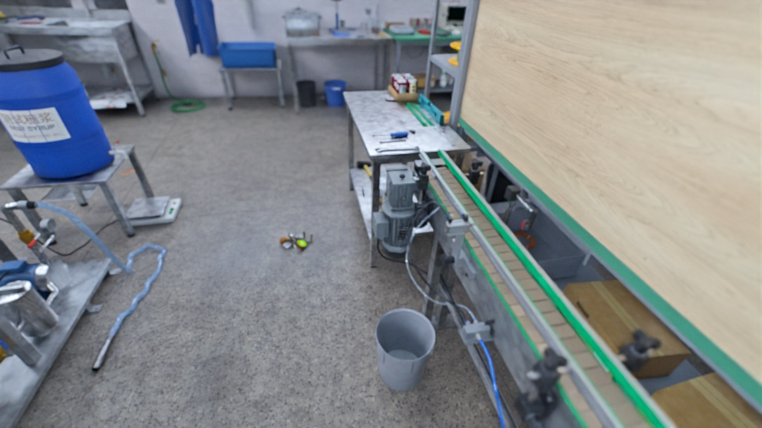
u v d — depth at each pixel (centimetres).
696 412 104.4
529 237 199.4
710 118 73.3
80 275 182.7
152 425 133.0
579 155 108.2
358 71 456.5
